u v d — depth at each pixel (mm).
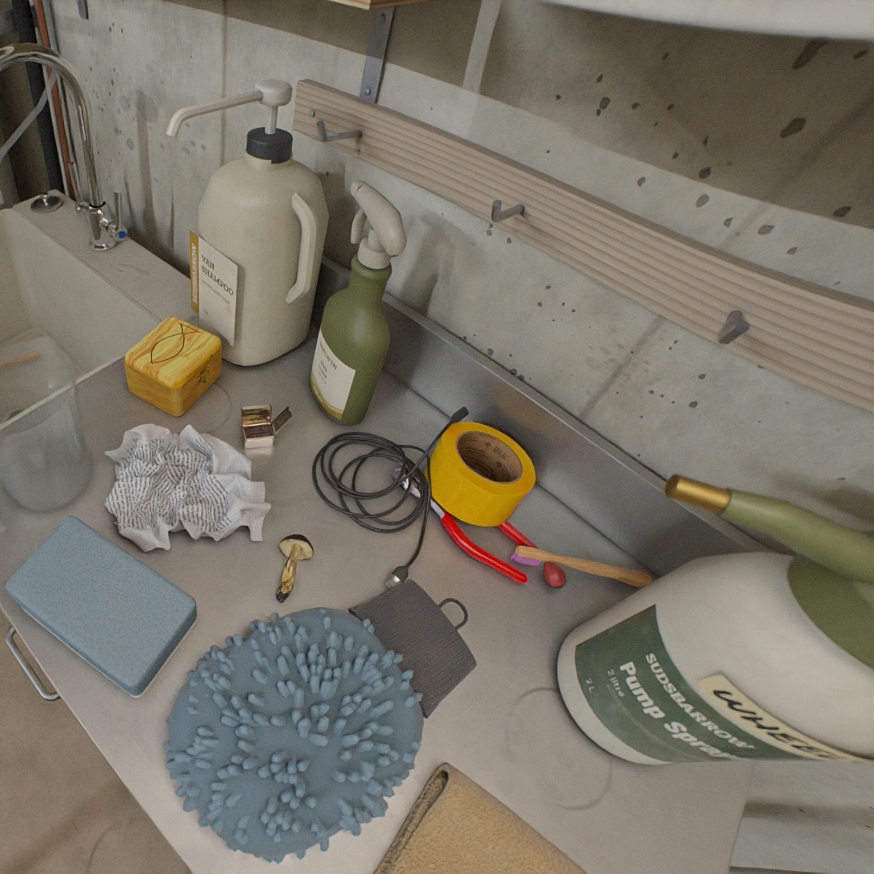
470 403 620
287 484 594
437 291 605
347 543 551
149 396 648
